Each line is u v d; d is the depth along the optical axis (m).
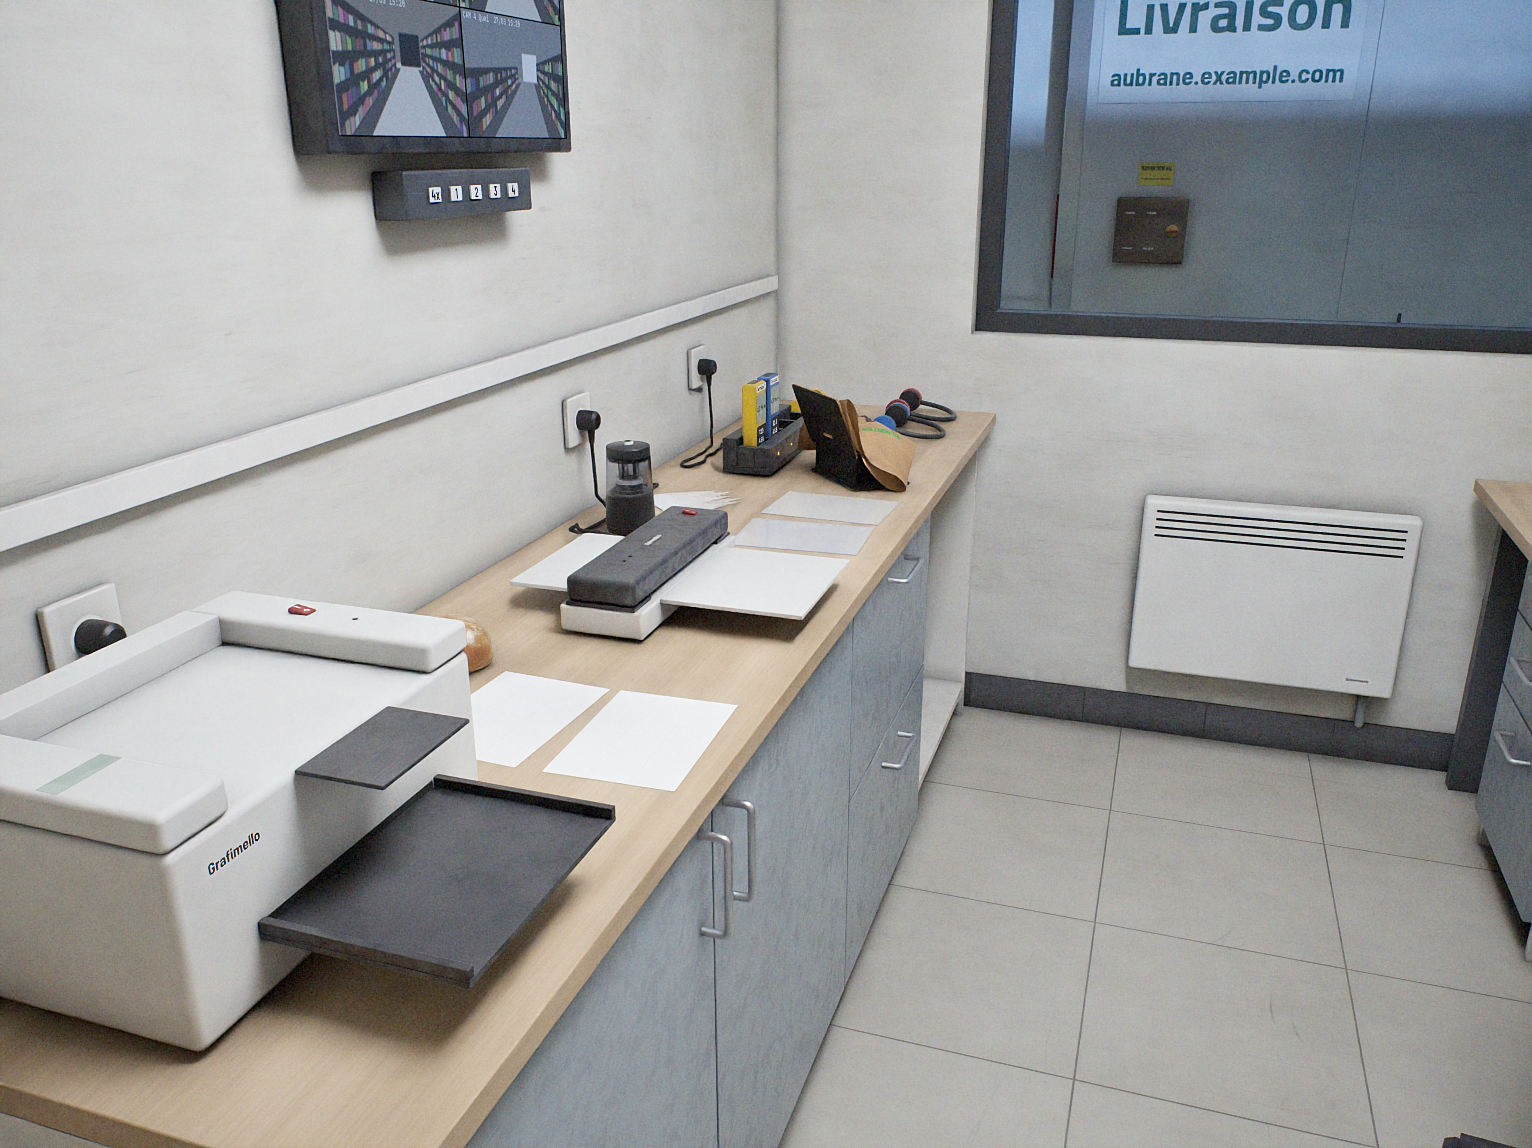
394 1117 0.818
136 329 1.212
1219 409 2.856
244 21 1.305
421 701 1.079
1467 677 2.801
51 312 1.119
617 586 1.578
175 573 1.294
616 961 1.101
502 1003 0.927
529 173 1.795
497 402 1.876
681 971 1.271
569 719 1.386
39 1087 0.846
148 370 1.231
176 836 0.817
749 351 2.957
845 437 2.270
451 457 1.771
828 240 3.029
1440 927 2.360
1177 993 2.180
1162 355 2.859
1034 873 2.542
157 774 0.857
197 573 1.323
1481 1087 1.959
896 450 2.303
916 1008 2.145
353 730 0.987
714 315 2.710
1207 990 2.187
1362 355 2.721
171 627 1.121
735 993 1.464
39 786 0.841
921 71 2.833
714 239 2.662
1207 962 2.262
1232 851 2.618
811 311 3.101
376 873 0.980
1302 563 2.831
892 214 2.958
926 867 2.565
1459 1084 1.966
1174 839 2.664
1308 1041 2.061
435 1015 0.914
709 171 2.594
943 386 3.051
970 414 2.962
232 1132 0.806
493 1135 0.909
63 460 1.147
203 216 1.279
